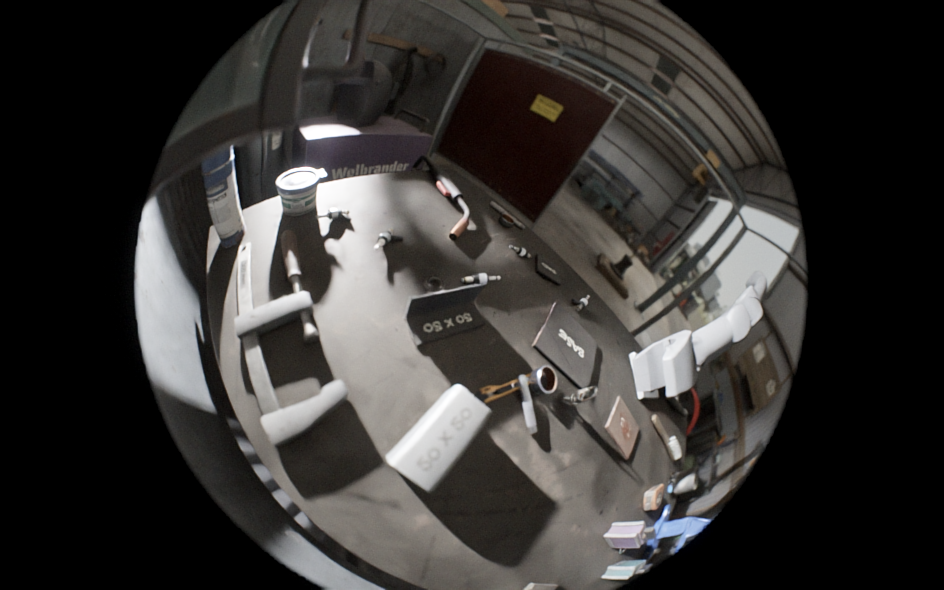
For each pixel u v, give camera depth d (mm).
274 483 155
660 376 237
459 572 65
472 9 820
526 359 325
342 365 205
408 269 339
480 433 221
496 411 249
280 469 87
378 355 234
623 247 5742
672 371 171
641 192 7746
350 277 280
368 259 315
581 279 597
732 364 1076
